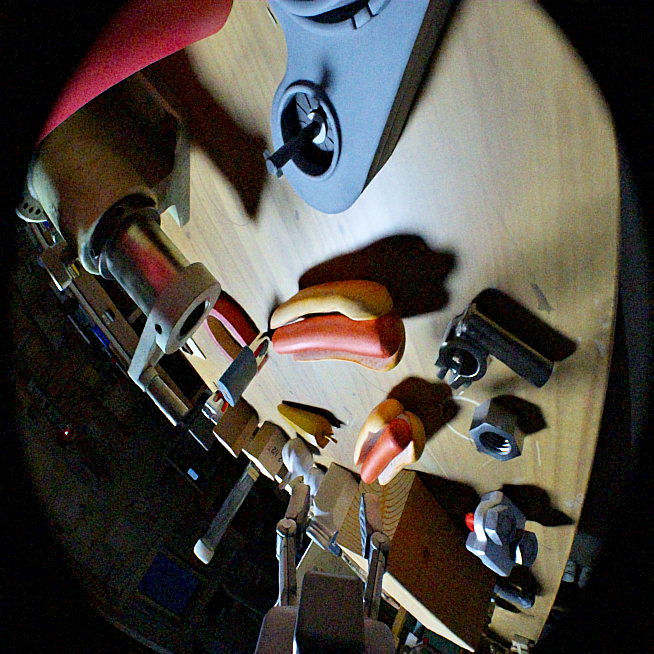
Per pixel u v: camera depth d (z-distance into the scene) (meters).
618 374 0.886
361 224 0.166
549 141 0.093
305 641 0.080
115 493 1.993
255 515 2.469
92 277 1.405
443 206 0.132
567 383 0.142
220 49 0.150
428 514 0.307
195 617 2.438
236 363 0.288
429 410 0.232
